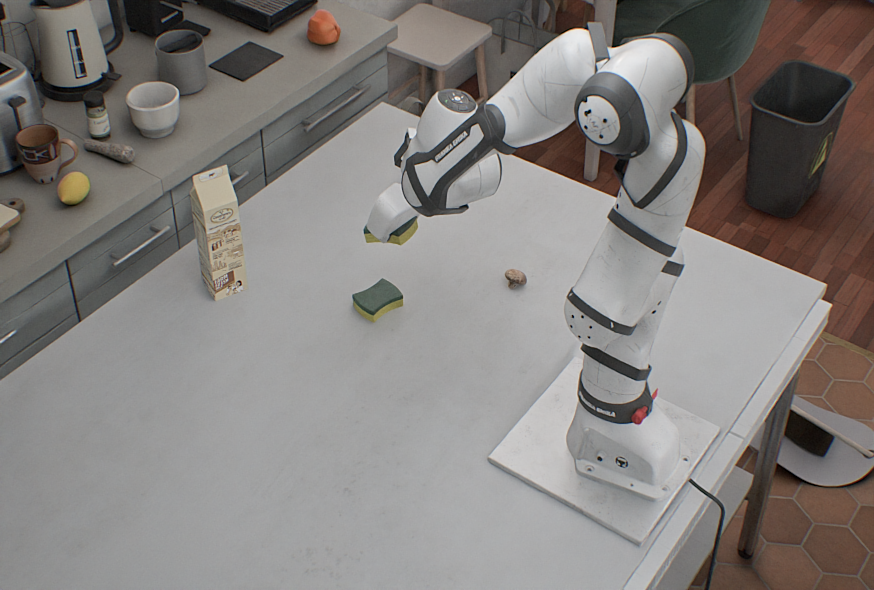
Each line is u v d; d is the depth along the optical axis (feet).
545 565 6.288
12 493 6.646
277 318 7.775
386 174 9.032
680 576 8.553
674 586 8.488
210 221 7.544
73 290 8.210
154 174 8.407
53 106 9.092
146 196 8.299
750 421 7.102
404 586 6.183
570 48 5.591
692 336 7.658
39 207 8.102
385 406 7.171
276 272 8.135
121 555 6.326
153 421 7.069
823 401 10.991
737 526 9.883
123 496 6.633
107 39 9.897
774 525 9.892
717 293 7.984
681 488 6.693
